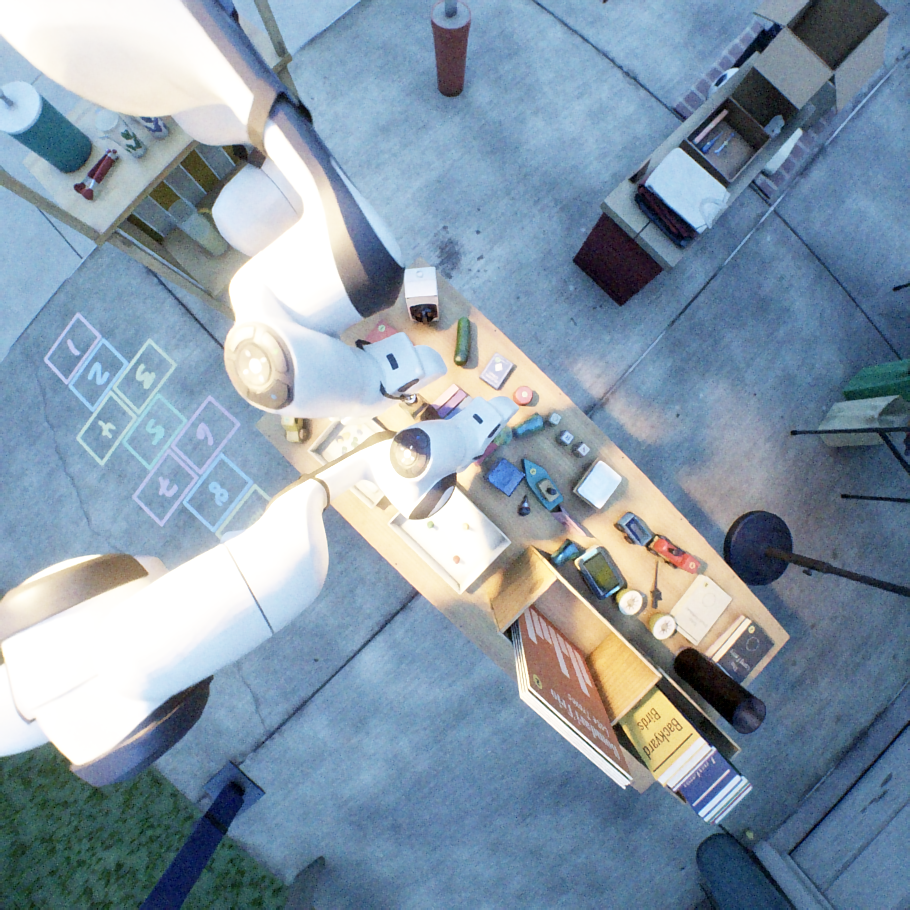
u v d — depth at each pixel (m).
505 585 0.710
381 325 0.773
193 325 1.541
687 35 1.539
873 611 1.482
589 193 1.530
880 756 1.460
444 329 0.783
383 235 0.216
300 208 0.454
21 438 1.543
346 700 1.507
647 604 0.769
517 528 0.775
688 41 1.538
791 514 1.496
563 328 1.522
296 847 1.497
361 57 1.554
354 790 1.500
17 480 1.540
